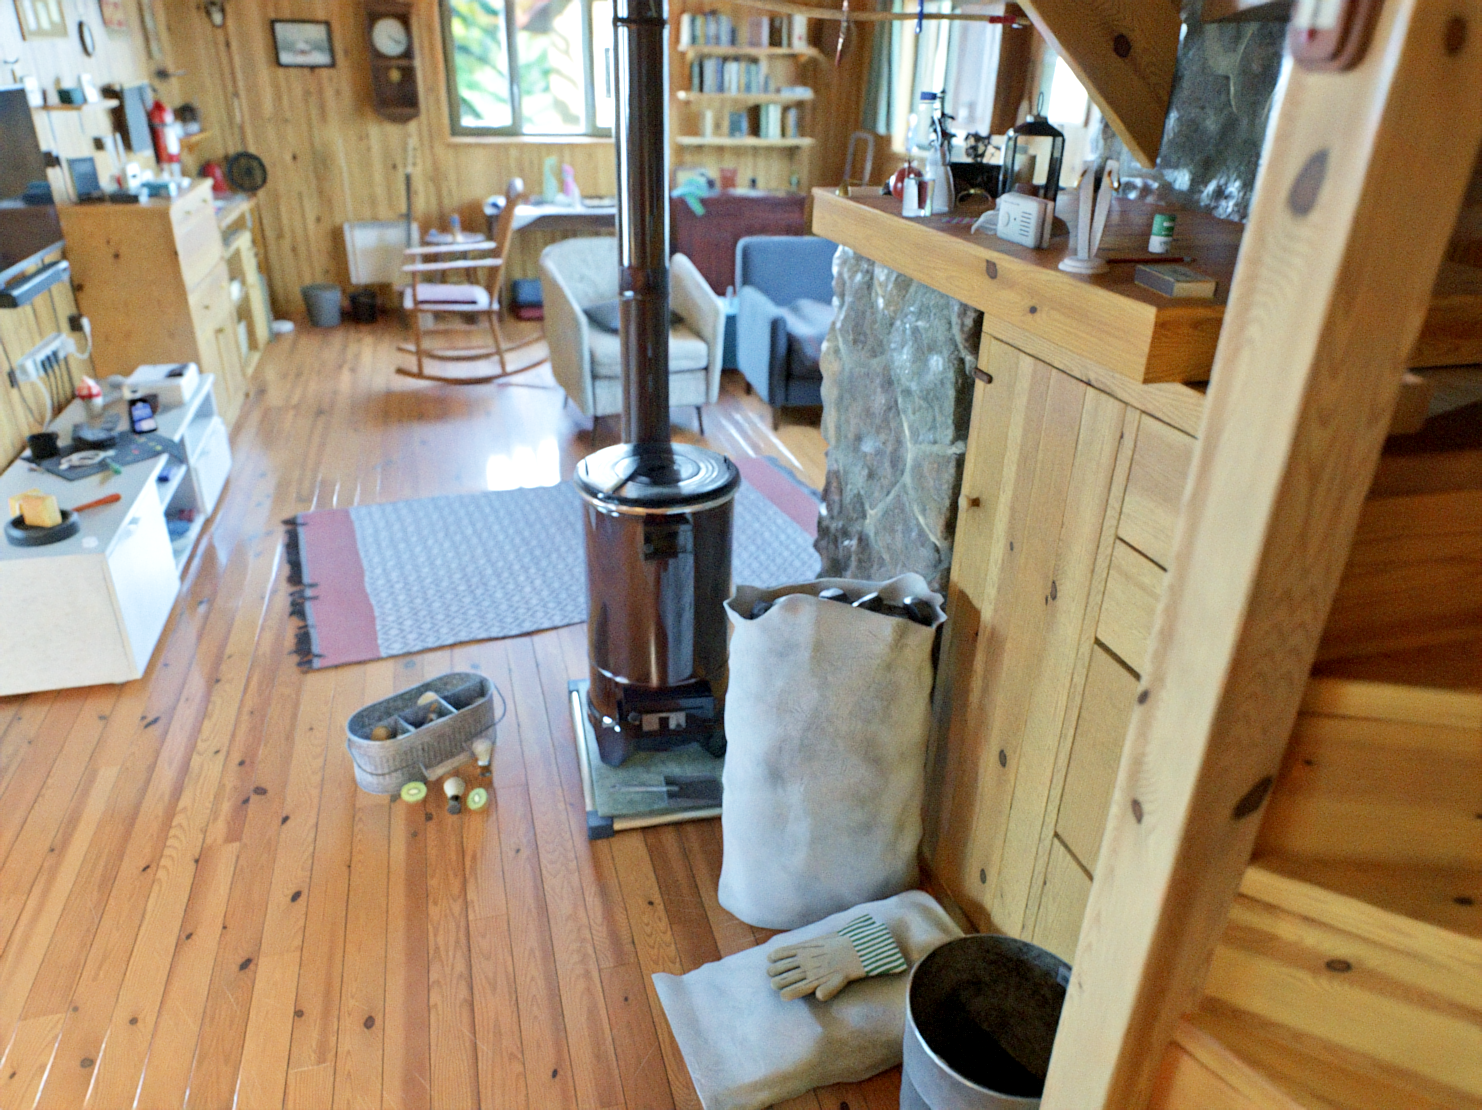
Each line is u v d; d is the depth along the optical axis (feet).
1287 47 2.666
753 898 7.163
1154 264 5.312
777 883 7.075
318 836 8.118
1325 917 3.672
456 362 20.437
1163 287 4.600
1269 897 3.752
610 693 8.533
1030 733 6.154
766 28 23.586
